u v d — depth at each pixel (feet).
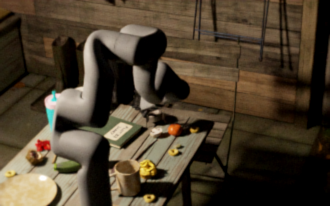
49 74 13.940
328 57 11.350
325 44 13.225
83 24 12.897
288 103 11.805
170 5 11.836
